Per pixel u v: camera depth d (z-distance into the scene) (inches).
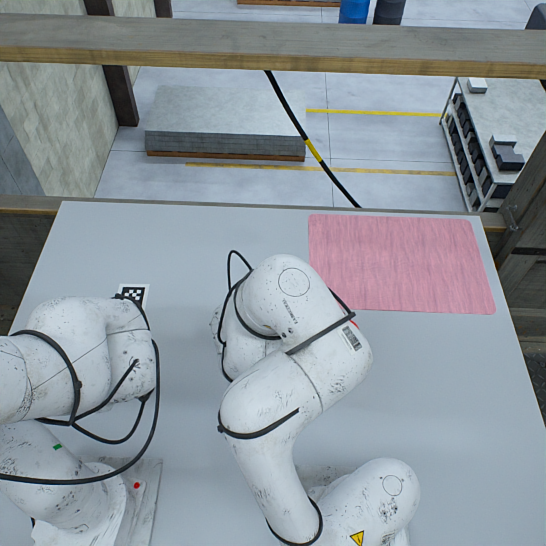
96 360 19.37
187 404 35.07
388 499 20.80
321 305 18.77
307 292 18.81
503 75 39.00
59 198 56.55
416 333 38.82
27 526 30.23
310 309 18.58
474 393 35.83
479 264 42.99
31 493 21.01
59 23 40.88
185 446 33.28
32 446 22.07
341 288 41.26
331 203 262.65
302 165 280.88
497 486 31.96
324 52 38.59
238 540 29.90
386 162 283.31
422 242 44.45
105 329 22.21
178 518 30.60
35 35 39.65
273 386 17.43
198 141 274.51
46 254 43.23
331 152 288.12
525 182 51.19
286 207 56.10
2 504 30.96
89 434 19.25
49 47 38.72
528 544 29.95
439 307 40.22
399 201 264.17
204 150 279.05
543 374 67.43
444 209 260.93
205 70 339.49
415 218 46.25
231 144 274.98
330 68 39.13
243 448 17.32
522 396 35.74
